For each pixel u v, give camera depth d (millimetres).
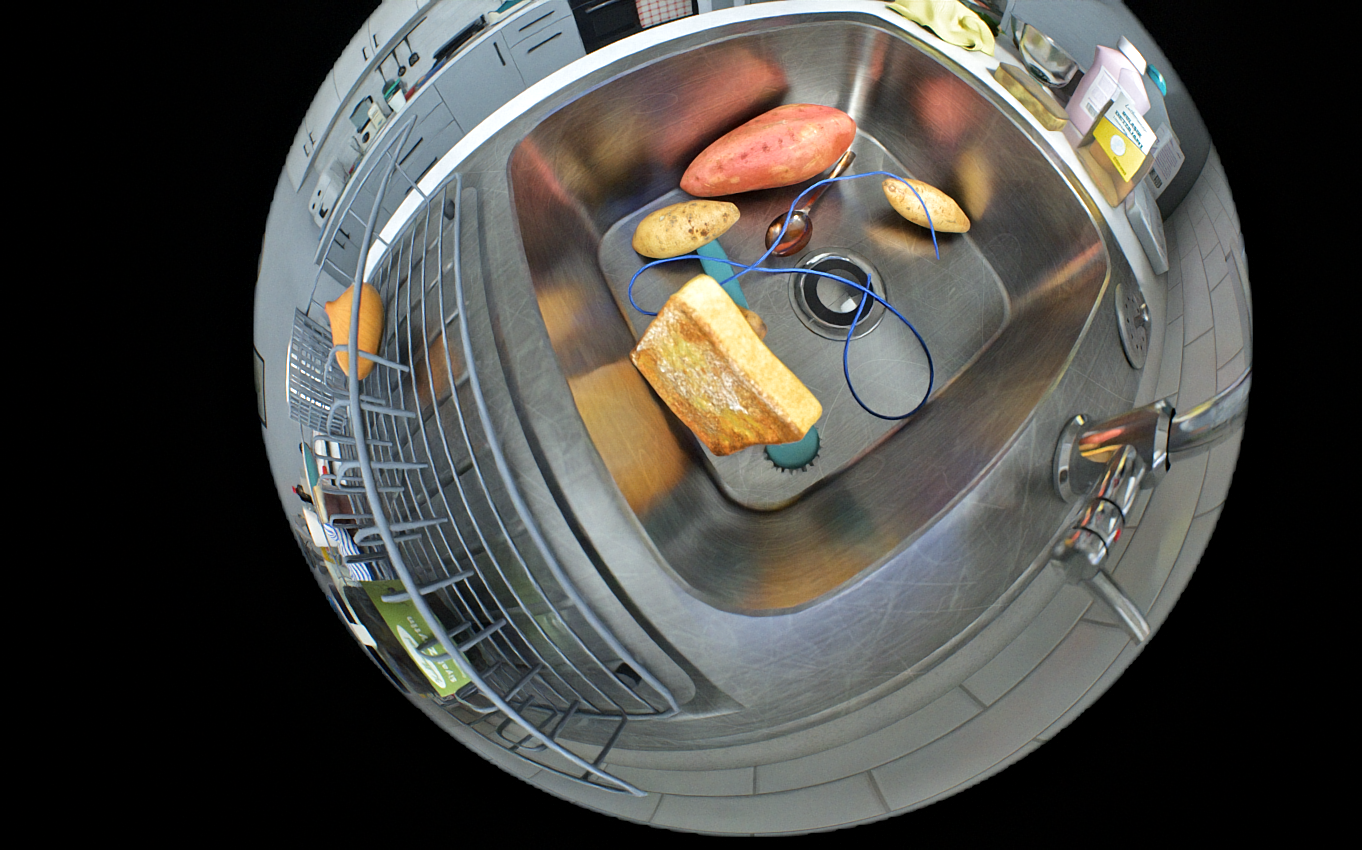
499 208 175
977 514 122
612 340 258
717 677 100
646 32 249
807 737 79
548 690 86
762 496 287
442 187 175
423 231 187
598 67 227
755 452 298
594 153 274
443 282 169
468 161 198
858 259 348
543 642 104
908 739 51
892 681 93
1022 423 136
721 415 247
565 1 660
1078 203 186
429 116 656
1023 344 235
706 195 352
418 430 139
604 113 242
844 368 317
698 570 139
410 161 742
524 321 152
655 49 226
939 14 236
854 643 106
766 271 346
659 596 116
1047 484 122
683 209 301
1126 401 129
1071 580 56
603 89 219
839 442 299
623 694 95
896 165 390
